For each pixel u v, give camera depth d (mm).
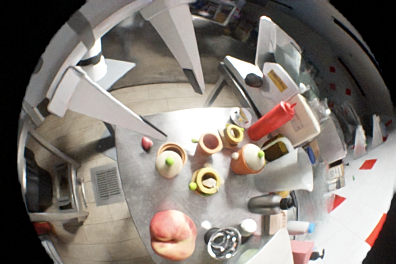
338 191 469
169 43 60
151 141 253
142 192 207
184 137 290
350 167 540
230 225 248
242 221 263
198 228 221
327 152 631
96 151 807
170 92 1401
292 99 312
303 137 311
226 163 309
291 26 1831
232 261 208
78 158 683
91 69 256
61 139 593
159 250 124
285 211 308
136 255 617
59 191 383
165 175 191
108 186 764
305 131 301
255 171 250
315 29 1063
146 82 1251
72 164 539
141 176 218
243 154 254
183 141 285
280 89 338
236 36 1029
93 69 266
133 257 594
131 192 197
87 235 461
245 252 213
